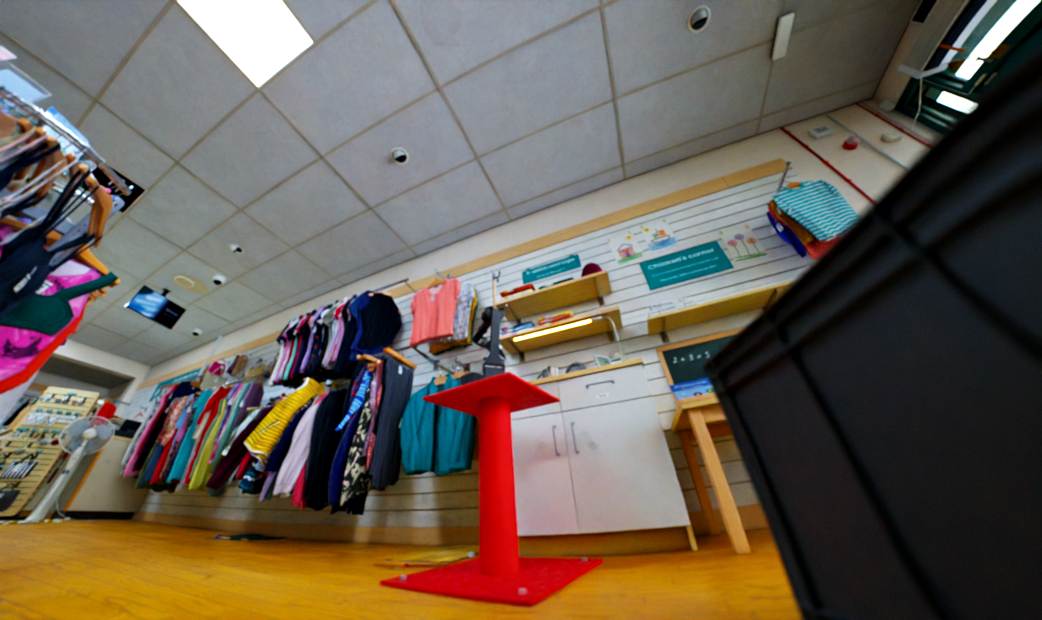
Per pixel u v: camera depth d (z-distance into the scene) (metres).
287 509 2.282
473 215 3.001
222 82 1.857
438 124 2.250
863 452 0.278
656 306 1.760
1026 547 0.170
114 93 1.798
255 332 4.192
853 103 2.141
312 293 3.872
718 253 1.968
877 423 0.264
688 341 1.747
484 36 1.803
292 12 1.603
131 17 1.497
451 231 3.159
